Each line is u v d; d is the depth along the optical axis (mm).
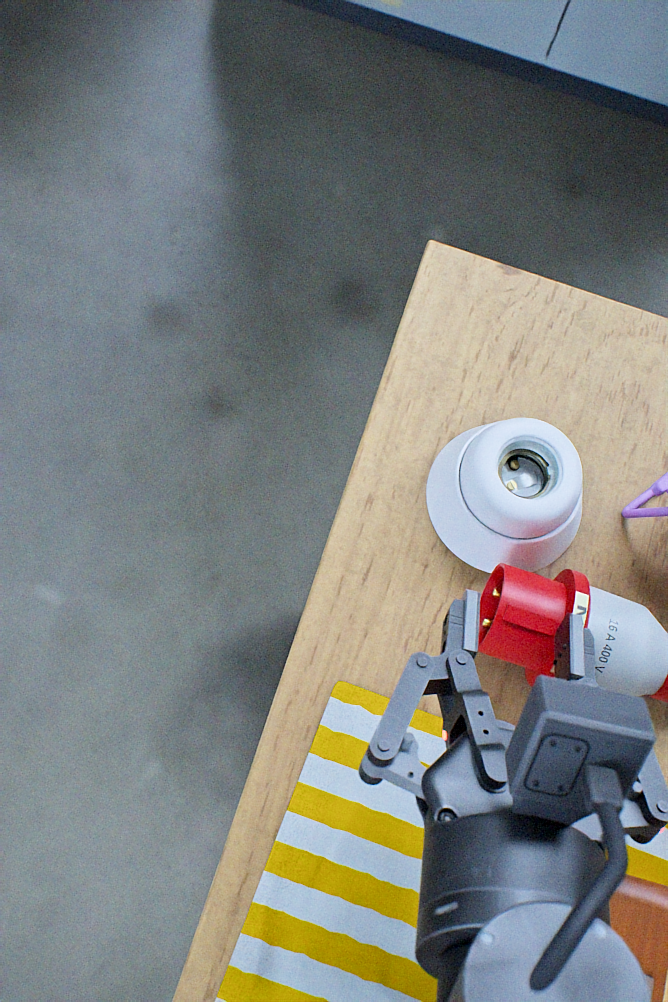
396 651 590
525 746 386
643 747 377
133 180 1643
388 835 559
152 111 1682
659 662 552
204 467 1515
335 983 535
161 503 1494
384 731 454
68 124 1662
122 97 1685
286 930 541
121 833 1360
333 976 536
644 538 622
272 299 1603
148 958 1320
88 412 1524
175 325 1577
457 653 488
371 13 1729
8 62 1686
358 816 560
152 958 1320
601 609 550
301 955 538
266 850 553
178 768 1390
